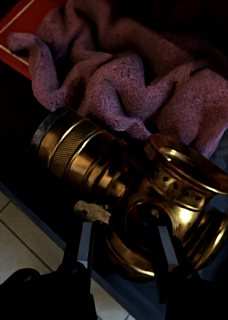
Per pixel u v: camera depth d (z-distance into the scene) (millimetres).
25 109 327
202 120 274
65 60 312
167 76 274
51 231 234
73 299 107
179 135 276
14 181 297
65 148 222
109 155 216
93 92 268
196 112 274
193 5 293
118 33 308
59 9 321
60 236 241
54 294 123
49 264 723
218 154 295
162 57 289
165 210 195
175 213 198
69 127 226
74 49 307
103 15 303
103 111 262
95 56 290
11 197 245
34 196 291
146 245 205
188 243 204
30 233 752
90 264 137
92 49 310
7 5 379
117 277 259
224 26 291
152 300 253
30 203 277
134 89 270
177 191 194
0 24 371
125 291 248
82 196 227
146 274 215
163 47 283
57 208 286
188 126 274
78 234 163
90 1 304
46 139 226
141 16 308
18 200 244
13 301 111
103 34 311
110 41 313
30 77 340
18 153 309
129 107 283
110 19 304
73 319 99
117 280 257
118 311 678
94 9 310
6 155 309
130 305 212
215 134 265
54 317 127
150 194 203
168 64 291
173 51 283
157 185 203
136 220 203
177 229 199
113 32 310
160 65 295
